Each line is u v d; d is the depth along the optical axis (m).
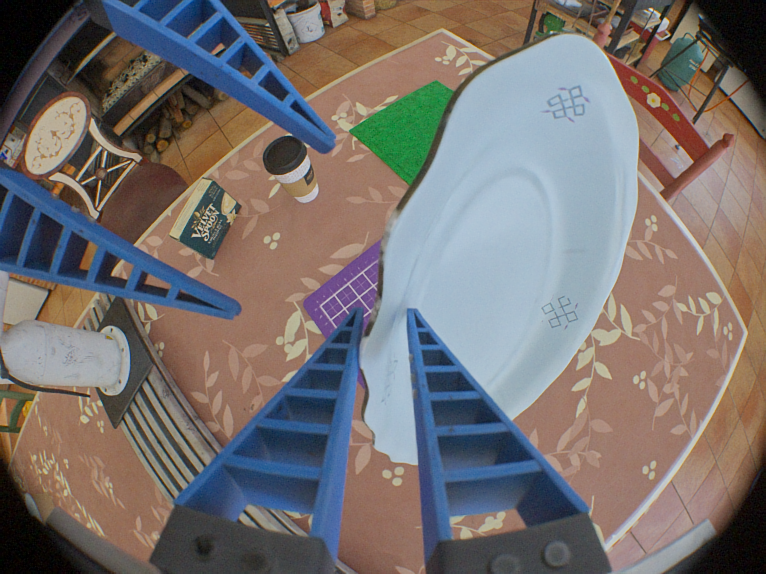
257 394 0.383
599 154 0.082
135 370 0.358
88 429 0.394
